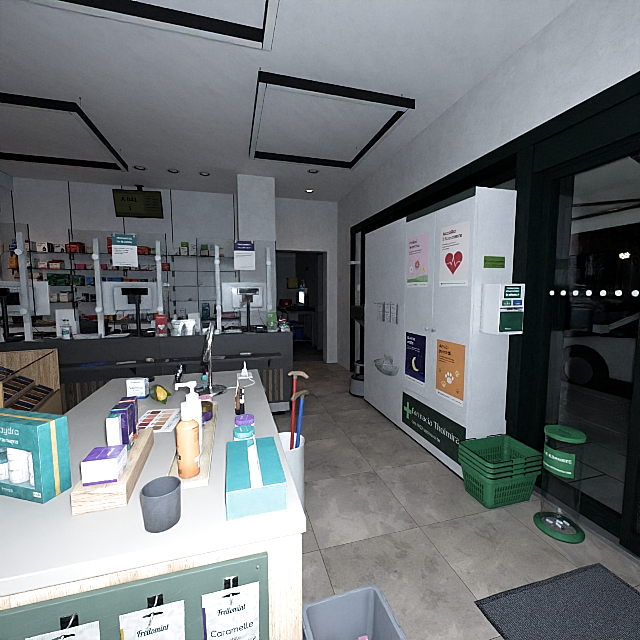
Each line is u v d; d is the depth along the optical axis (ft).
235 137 11.046
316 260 24.127
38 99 8.093
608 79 5.389
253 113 8.764
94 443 3.166
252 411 4.004
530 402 7.332
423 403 8.918
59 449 2.359
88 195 15.633
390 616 3.606
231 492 2.083
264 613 2.043
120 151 12.131
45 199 15.176
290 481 2.526
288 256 31.733
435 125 9.903
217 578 1.939
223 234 17.488
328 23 6.356
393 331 10.490
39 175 14.613
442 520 6.178
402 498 6.837
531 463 6.506
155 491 2.141
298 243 18.659
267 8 5.290
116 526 2.045
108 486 2.198
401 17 6.220
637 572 5.029
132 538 1.945
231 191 16.994
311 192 17.158
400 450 8.902
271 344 10.923
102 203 15.821
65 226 15.485
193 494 2.366
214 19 5.758
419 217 8.871
